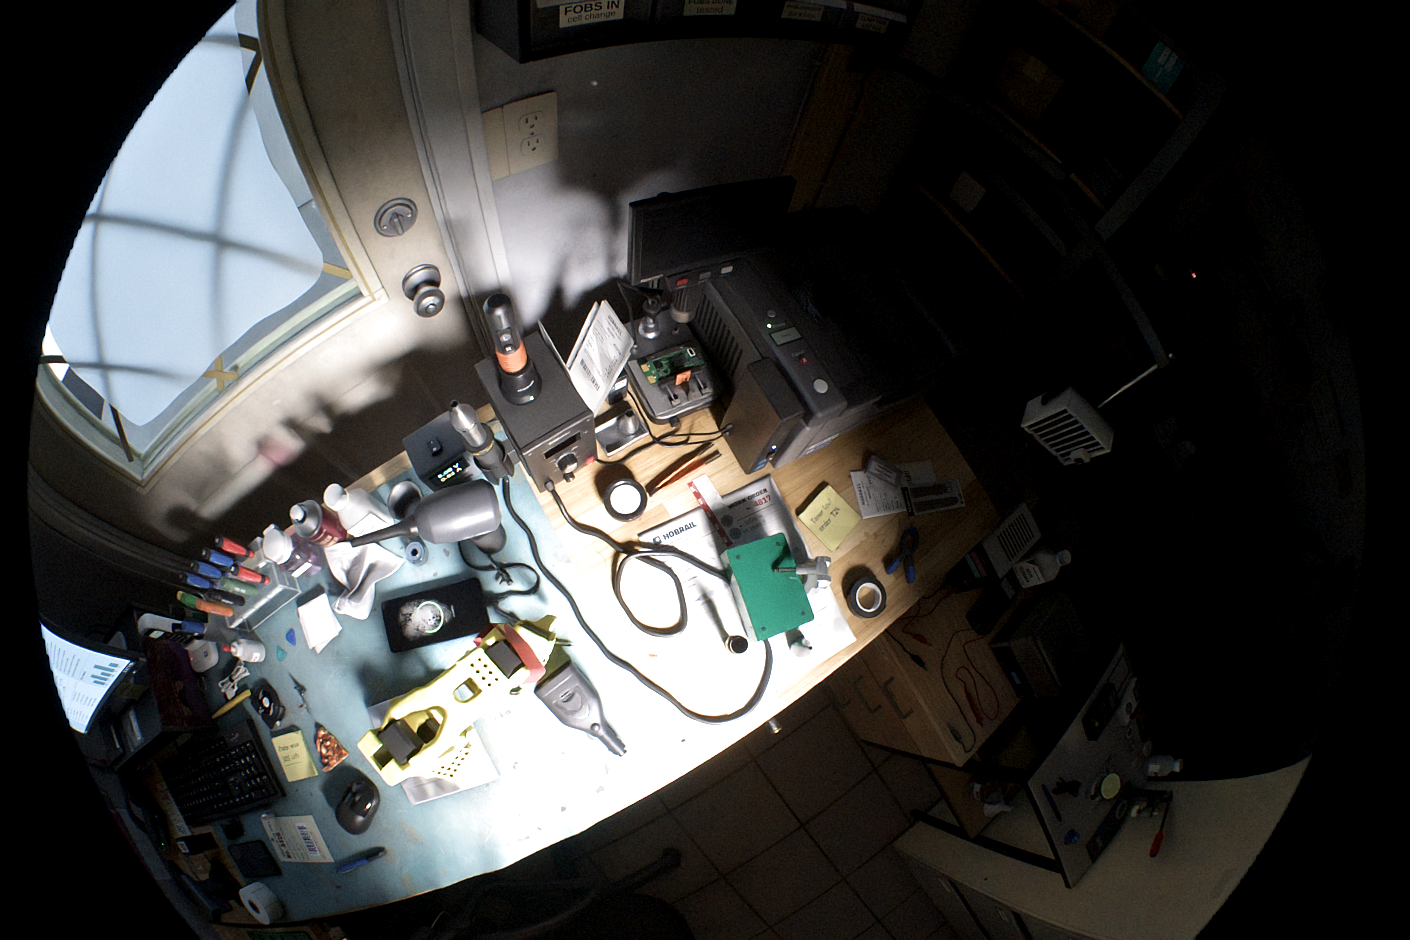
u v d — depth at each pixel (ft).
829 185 2.964
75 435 0.643
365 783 1.566
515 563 2.085
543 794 1.767
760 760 4.337
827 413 1.855
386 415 2.756
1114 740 2.198
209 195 0.790
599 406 2.268
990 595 3.023
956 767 2.938
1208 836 0.959
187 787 1.131
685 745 1.937
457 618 1.935
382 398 2.599
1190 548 5.648
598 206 2.240
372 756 1.021
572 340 3.230
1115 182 1.753
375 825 1.534
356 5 0.597
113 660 0.666
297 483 2.614
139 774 0.864
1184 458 5.632
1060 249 2.398
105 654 0.604
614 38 0.931
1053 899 1.834
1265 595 3.751
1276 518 3.369
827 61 1.815
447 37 0.920
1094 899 1.494
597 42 0.920
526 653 1.520
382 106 1.096
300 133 0.910
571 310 2.928
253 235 1.125
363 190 1.383
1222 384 4.023
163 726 0.959
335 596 1.872
